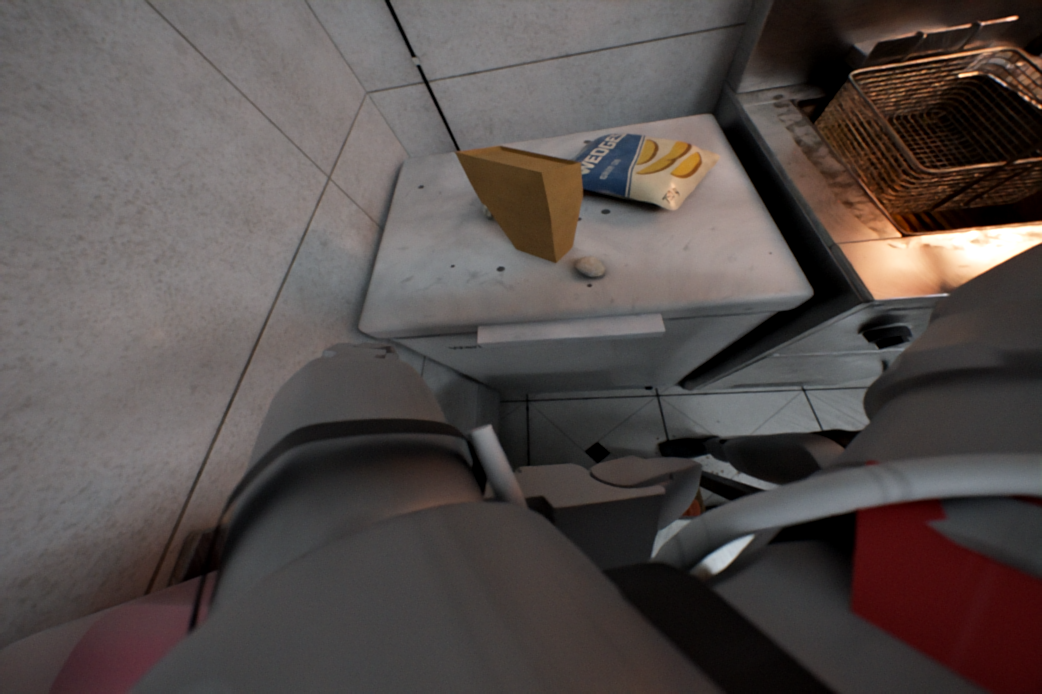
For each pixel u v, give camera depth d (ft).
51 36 0.758
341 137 1.722
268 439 0.211
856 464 0.189
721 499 3.191
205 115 1.069
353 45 1.765
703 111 2.168
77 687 0.578
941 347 0.203
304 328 1.343
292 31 1.481
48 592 0.659
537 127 2.253
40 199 0.712
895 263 1.186
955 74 1.565
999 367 0.179
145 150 0.903
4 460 0.629
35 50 0.732
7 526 0.624
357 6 1.608
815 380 2.860
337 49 1.781
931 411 0.186
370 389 0.258
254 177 1.210
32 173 0.706
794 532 0.222
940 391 0.196
